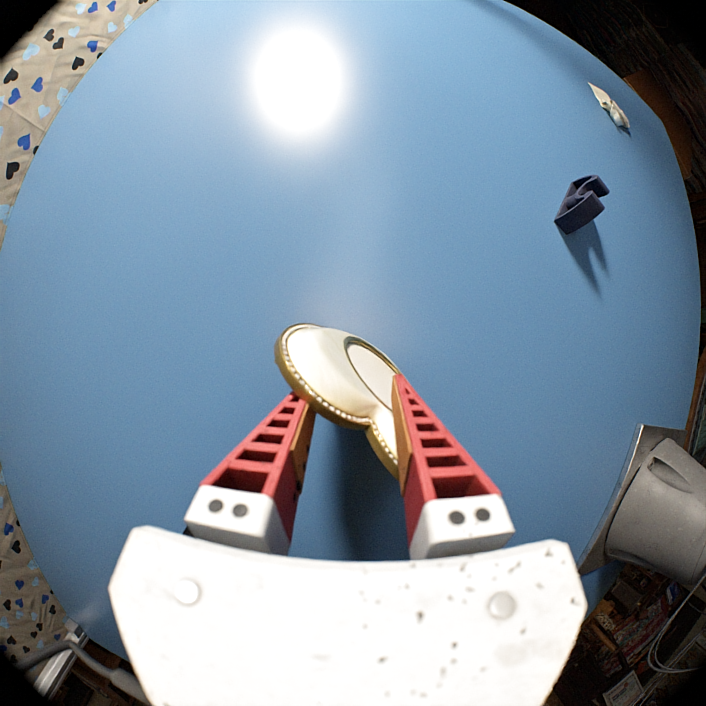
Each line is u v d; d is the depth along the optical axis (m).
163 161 0.192
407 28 0.198
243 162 0.203
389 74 0.205
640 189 0.249
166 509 0.219
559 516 0.267
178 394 0.214
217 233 0.207
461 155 0.220
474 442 0.243
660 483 0.222
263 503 0.063
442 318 0.230
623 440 0.271
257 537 0.055
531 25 0.207
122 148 0.183
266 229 0.211
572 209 0.206
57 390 0.196
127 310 0.202
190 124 0.191
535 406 0.247
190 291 0.208
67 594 0.207
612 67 0.800
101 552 0.213
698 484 0.165
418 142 0.216
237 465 0.075
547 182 0.231
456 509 0.062
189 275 0.207
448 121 0.216
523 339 0.240
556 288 0.240
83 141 0.170
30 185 0.160
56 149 0.161
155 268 0.203
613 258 0.247
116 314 0.201
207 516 0.057
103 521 0.212
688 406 0.299
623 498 0.265
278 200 0.209
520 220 0.231
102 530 0.212
